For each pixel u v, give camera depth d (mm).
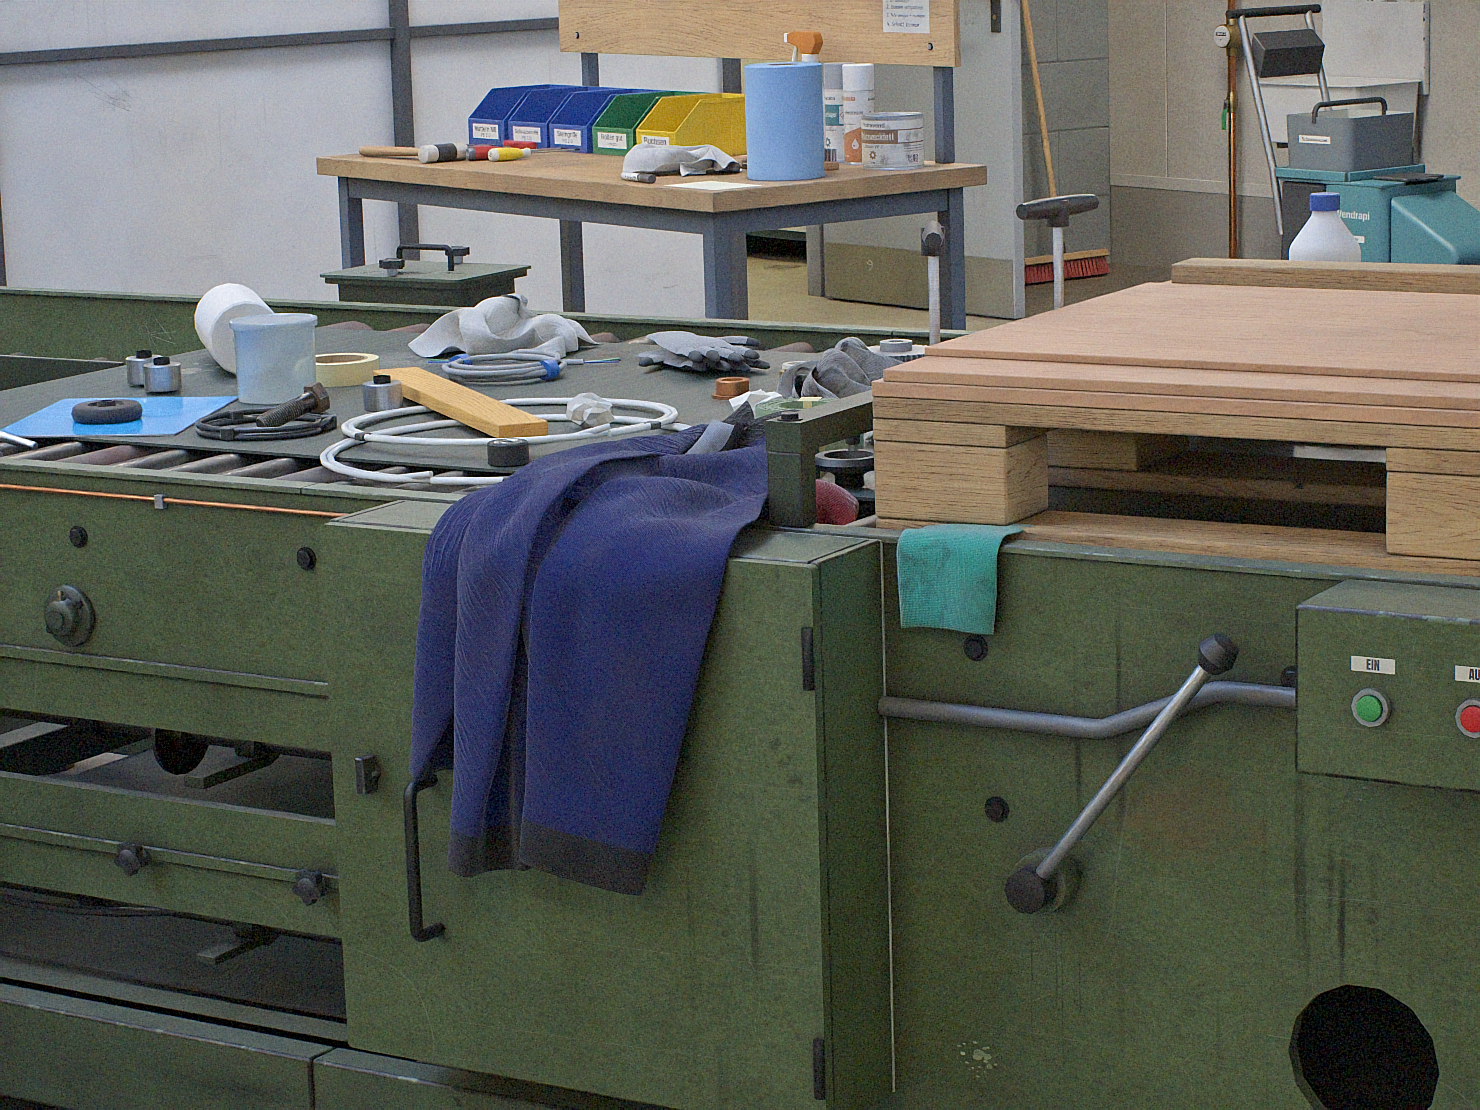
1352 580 3129
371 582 3555
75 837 4029
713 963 3417
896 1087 3501
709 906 3407
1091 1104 3385
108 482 3909
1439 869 3147
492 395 4477
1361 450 3863
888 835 3447
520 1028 3560
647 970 3461
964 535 3341
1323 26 11723
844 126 7155
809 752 3313
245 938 4052
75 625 3954
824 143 7278
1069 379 3308
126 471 3900
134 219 8964
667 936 3441
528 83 9642
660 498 3442
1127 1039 3350
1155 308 3727
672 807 3409
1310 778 3198
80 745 5106
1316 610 3029
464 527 3467
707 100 7425
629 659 3351
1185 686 3188
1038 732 3322
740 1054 3420
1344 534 3279
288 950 4219
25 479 3975
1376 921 3190
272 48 9140
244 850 3903
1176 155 12424
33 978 4163
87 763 5928
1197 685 3182
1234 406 3225
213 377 4724
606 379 4586
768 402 3986
